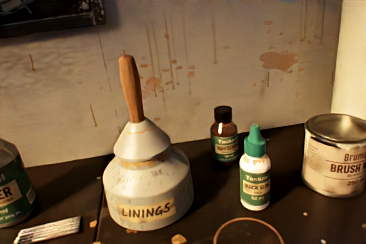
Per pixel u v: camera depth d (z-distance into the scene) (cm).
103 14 40.1
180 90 47.8
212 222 34.6
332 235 31.0
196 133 51.6
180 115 49.7
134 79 31.5
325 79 50.7
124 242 33.2
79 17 39.8
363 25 36.8
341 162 33.7
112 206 35.0
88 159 50.3
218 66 47.0
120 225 35.7
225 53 46.3
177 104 48.8
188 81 47.4
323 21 46.3
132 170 33.6
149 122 34.4
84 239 34.2
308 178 37.8
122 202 33.3
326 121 38.3
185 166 36.1
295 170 41.7
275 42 46.7
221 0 42.9
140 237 33.7
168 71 46.2
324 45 48.1
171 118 49.7
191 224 34.6
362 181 35.3
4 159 34.5
